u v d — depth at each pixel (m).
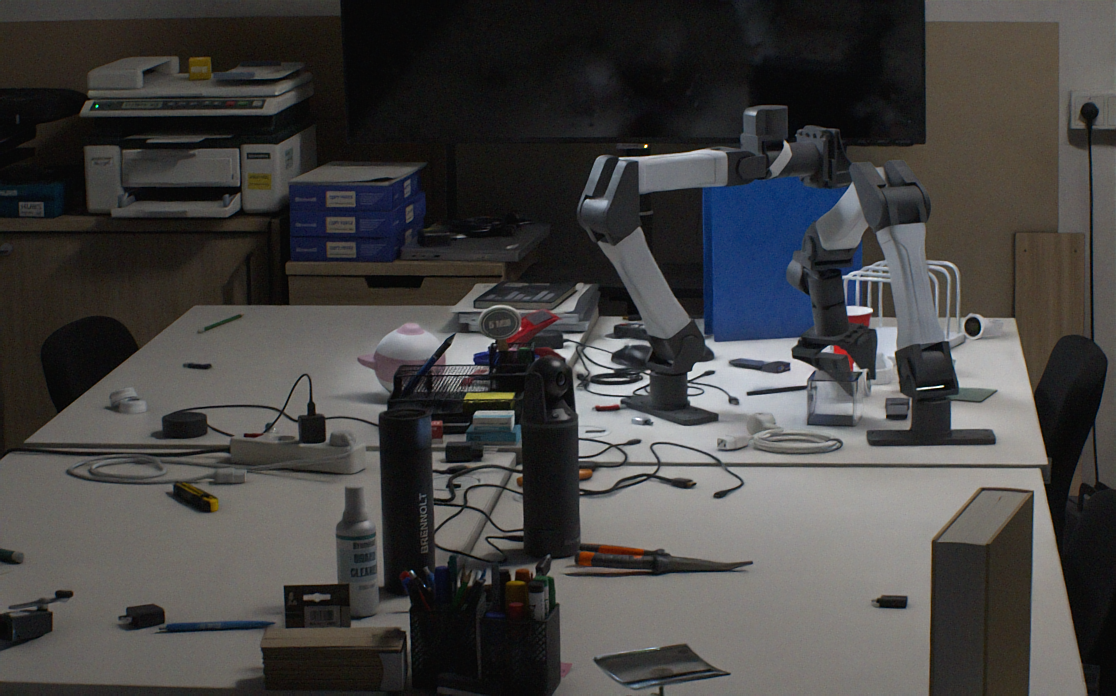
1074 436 4.626
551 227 6.405
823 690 3.379
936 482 4.345
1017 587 3.057
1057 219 6.240
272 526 4.106
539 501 3.957
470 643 3.427
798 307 5.420
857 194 4.642
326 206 5.904
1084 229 6.271
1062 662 3.457
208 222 6.006
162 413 4.809
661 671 2.923
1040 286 6.239
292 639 3.379
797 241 5.394
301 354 5.274
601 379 5.096
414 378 4.693
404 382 4.695
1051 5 6.184
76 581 3.837
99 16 6.496
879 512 4.179
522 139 6.012
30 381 6.147
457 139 6.032
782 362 5.139
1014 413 4.765
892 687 3.383
